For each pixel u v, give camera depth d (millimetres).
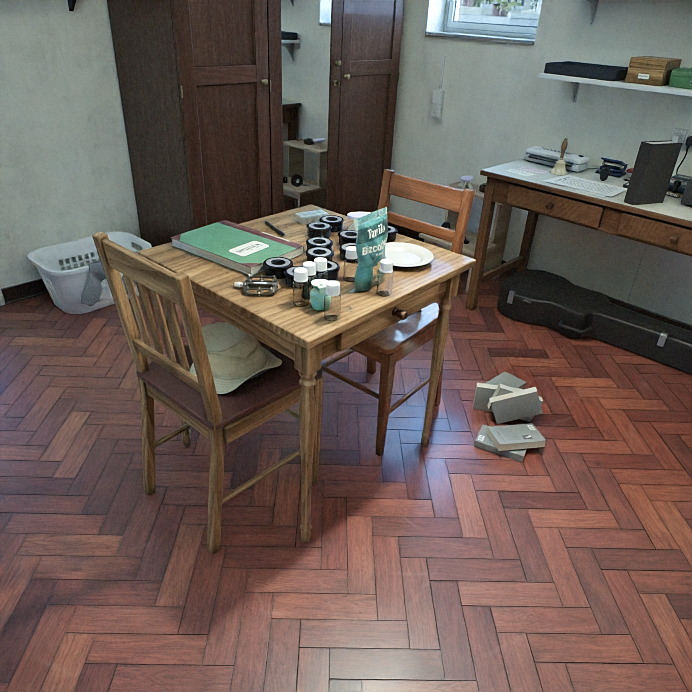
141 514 1796
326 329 1348
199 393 1589
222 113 2751
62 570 1611
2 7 2465
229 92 2735
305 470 1578
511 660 1447
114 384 2380
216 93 2689
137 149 3002
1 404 2234
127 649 1427
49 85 2707
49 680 1355
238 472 1974
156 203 3056
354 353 2676
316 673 1397
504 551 1738
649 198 2363
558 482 2003
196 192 2806
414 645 1470
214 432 1488
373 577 1638
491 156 3360
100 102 2899
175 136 2708
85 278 2785
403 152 3791
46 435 2092
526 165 2871
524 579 1655
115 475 1935
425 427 2085
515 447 2082
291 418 2241
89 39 2753
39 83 2674
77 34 2708
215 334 1688
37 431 2108
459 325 2959
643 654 1477
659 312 2996
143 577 1604
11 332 2698
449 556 1712
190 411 1524
